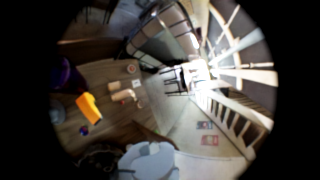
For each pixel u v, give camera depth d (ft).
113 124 0.715
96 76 0.563
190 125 6.014
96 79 0.566
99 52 0.483
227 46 3.212
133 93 1.168
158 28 1.179
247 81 1.697
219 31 2.995
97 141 0.359
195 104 10.241
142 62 3.203
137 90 1.253
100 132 0.470
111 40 0.443
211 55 11.613
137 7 2.779
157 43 1.759
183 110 9.820
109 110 0.720
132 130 0.988
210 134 3.511
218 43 5.018
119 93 0.830
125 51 2.086
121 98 0.855
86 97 0.243
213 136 3.107
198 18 3.691
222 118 3.764
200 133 4.272
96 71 0.555
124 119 0.917
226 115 4.215
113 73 0.833
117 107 0.855
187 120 7.098
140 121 1.197
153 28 1.188
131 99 1.116
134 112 1.125
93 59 0.501
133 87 1.179
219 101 3.814
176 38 1.584
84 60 0.345
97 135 0.406
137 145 0.248
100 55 0.560
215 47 6.870
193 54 2.378
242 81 2.417
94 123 0.258
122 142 0.721
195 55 2.550
